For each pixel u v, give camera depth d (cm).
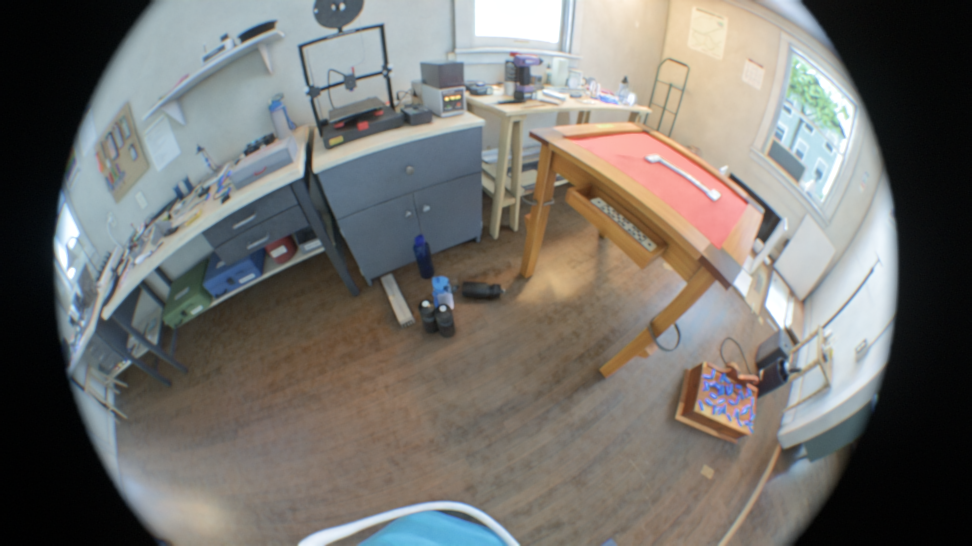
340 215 92.5
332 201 86.6
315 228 88.6
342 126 85.9
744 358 90.6
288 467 67.5
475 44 118.6
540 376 100.0
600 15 118.2
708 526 37.4
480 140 100.9
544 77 137.3
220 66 49.2
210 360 92.5
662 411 83.7
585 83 152.4
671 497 56.3
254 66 64.4
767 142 113.4
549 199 97.3
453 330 109.0
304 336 109.7
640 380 94.8
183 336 98.2
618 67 164.2
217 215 56.9
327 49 80.8
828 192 59.5
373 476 71.9
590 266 138.1
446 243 135.1
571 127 84.2
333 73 92.1
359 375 99.3
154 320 80.8
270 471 63.8
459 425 87.5
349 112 81.7
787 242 123.3
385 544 30.2
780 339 71.5
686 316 113.9
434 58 111.6
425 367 103.1
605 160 70.7
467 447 81.8
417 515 56.7
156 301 84.4
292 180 68.0
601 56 150.0
